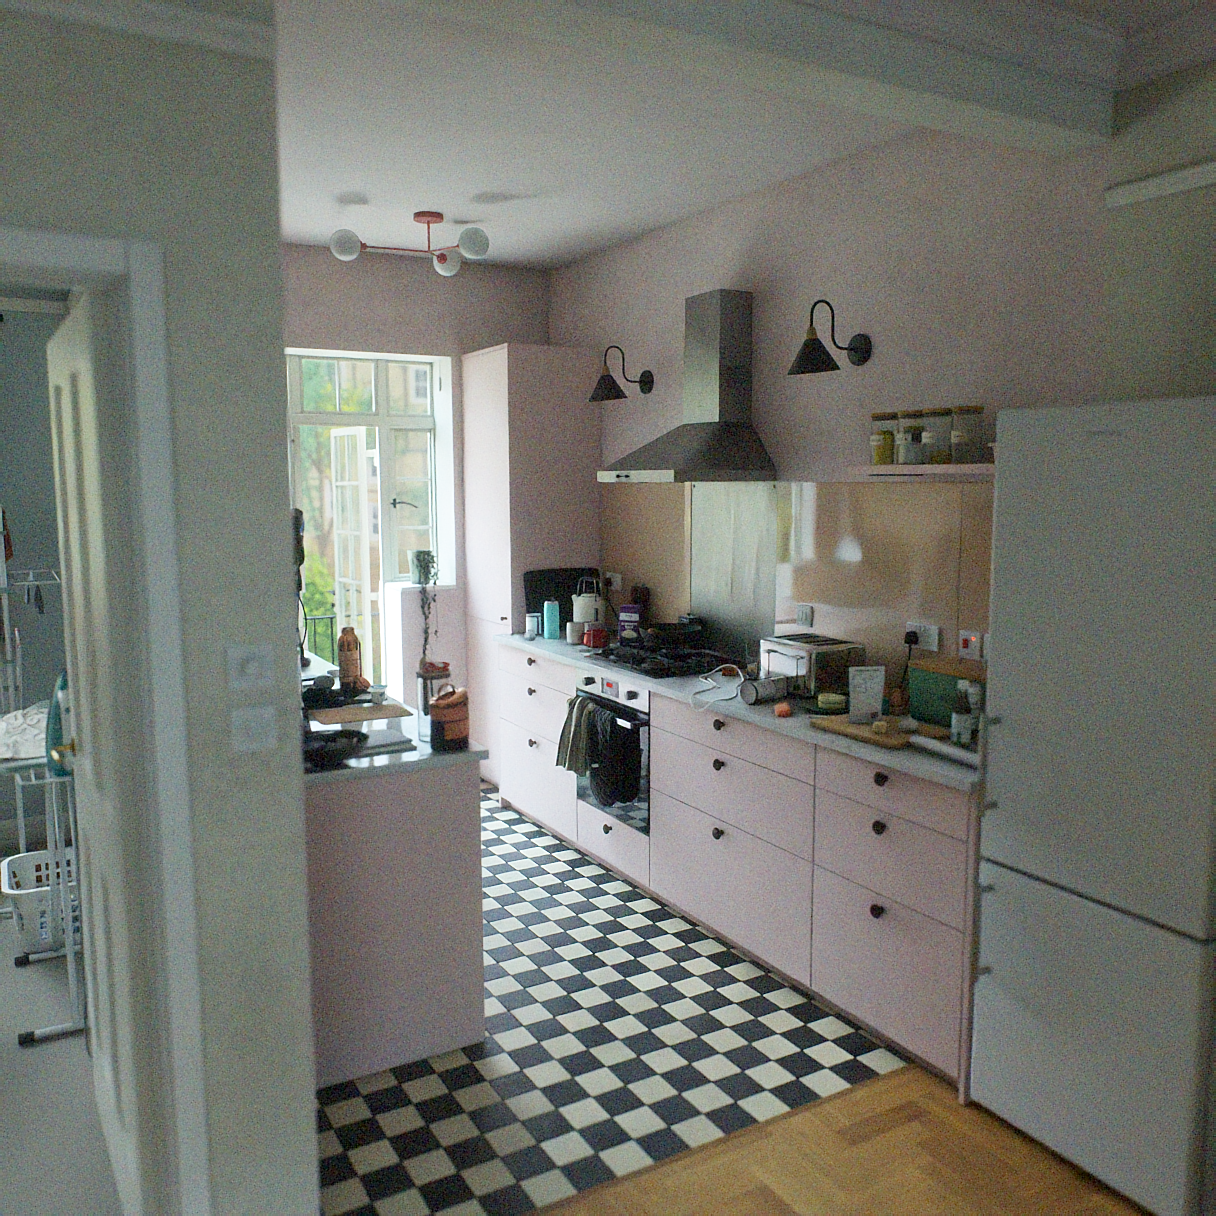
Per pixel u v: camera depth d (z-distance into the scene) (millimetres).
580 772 4374
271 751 2022
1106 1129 2444
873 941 3089
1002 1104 2703
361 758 2957
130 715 1988
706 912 3837
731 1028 3229
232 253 1898
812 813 3291
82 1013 3334
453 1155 2626
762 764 3496
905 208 3619
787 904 3427
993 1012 2710
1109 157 2958
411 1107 2828
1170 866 2268
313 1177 2152
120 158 1793
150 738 1910
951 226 3453
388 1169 2574
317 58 2934
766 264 4276
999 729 2638
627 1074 2981
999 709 2634
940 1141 2675
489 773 5725
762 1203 2448
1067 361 3113
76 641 2596
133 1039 2048
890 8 2470
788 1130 2722
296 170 3992
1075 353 3089
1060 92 2826
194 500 1907
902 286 3652
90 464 2110
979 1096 2767
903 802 2950
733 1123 2753
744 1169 2569
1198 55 2716
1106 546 2352
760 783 3511
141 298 1816
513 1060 3058
